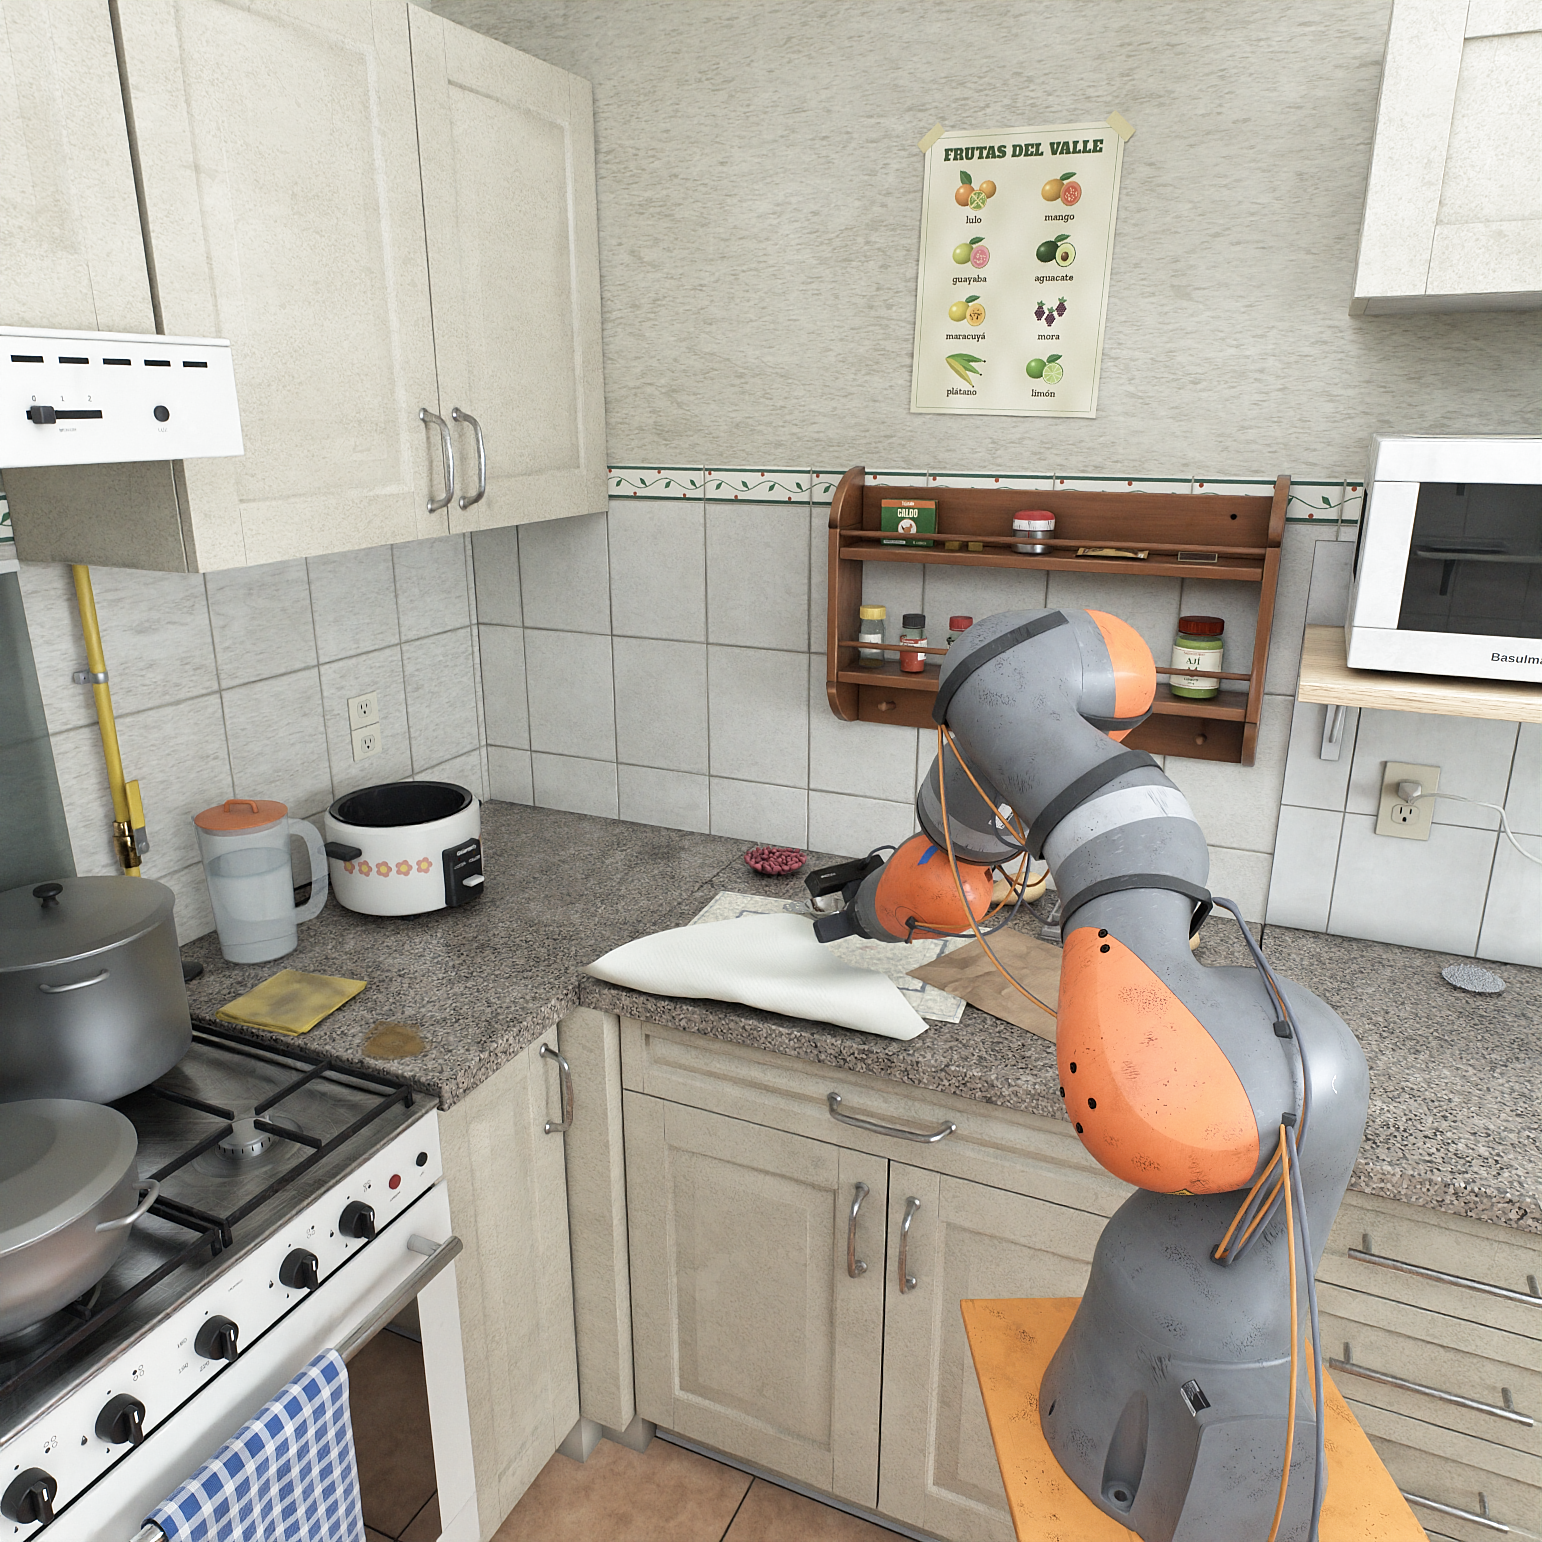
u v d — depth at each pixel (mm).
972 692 1113
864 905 1535
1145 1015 896
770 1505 1895
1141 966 923
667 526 2127
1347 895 1803
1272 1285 925
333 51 1474
